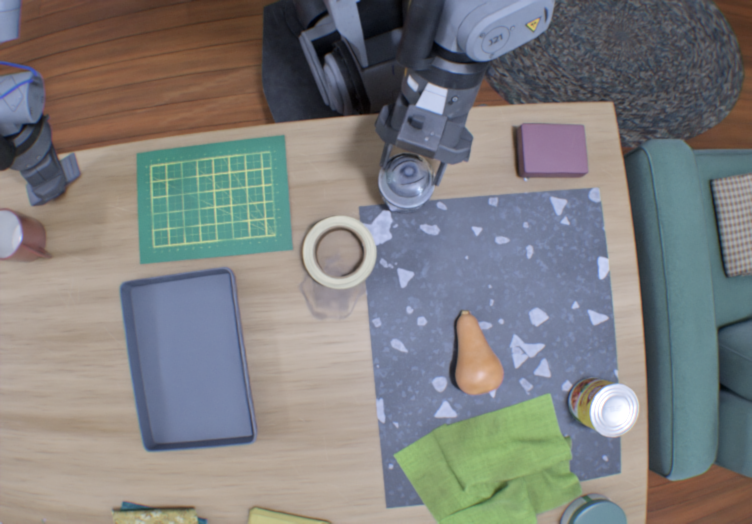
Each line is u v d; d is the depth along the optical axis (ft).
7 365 2.975
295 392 2.971
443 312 3.000
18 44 5.681
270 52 5.055
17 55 5.656
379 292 3.009
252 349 2.989
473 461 2.881
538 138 2.938
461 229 3.035
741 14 5.713
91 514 2.906
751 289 4.031
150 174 3.055
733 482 5.257
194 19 5.667
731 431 3.253
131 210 3.048
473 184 3.059
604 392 2.643
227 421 2.945
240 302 3.009
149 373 2.964
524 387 2.968
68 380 2.971
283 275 3.020
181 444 2.902
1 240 2.894
